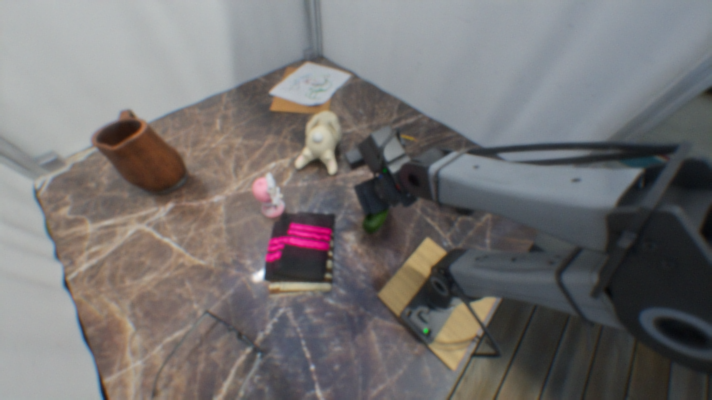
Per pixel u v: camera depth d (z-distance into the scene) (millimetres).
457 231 596
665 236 136
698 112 730
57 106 612
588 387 1045
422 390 414
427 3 653
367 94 920
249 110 835
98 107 670
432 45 706
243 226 580
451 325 467
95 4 557
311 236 544
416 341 457
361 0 785
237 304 481
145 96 734
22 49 521
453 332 460
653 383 1060
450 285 376
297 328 461
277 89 902
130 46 644
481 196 246
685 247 131
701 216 144
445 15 635
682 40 402
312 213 596
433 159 322
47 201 596
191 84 803
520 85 607
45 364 346
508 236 594
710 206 161
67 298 465
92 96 647
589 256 218
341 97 902
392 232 587
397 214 617
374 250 559
